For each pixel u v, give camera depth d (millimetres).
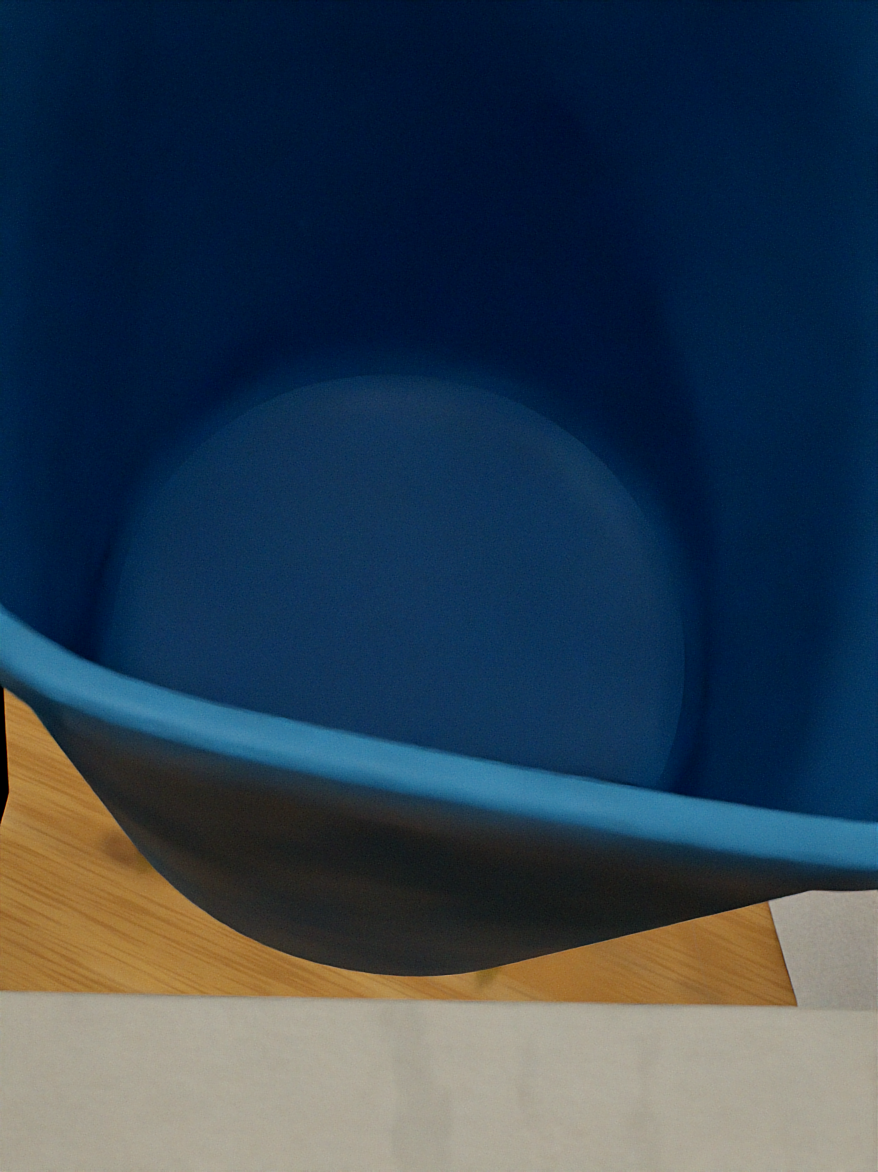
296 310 202
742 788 188
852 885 118
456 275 199
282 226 189
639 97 171
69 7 144
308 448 212
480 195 187
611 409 210
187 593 210
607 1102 103
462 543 213
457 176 185
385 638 211
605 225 188
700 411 200
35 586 168
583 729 212
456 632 212
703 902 138
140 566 209
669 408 203
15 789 308
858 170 167
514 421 214
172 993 295
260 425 212
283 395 212
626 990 290
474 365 212
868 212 168
